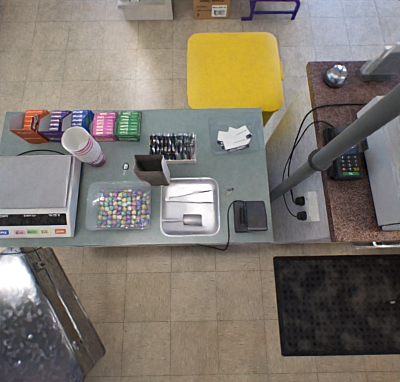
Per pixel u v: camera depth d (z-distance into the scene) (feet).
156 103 6.716
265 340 5.318
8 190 2.814
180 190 3.088
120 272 5.662
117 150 3.224
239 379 5.144
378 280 5.580
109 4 7.544
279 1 6.821
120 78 6.909
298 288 5.544
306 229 3.603
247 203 2.522
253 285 5.587
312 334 5.319
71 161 2.913
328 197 2.852
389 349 5.247
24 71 6.973
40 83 6.877
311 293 5.518
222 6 7.020
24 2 7.571
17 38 7.248
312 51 7.110
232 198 3.066
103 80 6.895
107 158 3.198
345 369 5.183
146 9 7.070
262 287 5.576
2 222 2.815
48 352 4.262
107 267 5.690
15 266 4.606
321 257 5.718
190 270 5.669
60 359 4.235
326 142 2.926
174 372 5.178
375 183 2.759
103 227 2.866
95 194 3.083
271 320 5.412
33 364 4.218
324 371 5.175
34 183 2.834
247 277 5.629
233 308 5.473
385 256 5.719
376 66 2.971
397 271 5.625
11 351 4.267
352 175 2.750
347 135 1.818
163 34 7.268
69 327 4.674
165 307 5.481
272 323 5.398
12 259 4.637
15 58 7.079
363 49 7.122
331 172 2.829
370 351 5.246
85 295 5.546
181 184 3.105
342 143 1.902
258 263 5.702
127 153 3.214
